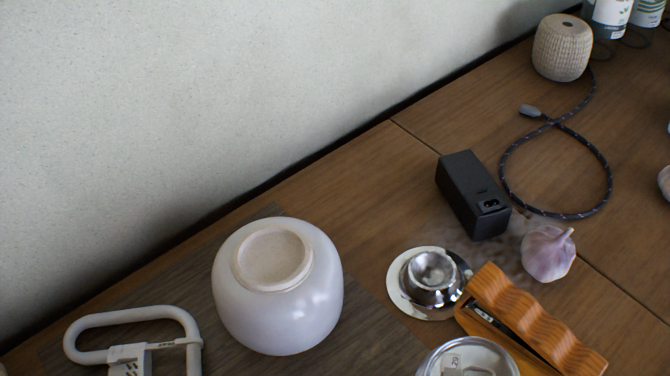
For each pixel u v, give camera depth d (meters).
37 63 0.365
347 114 0.656
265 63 0.523
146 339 0.480
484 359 0.325
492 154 0.633
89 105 0.417
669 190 0.552
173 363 0.463
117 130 0.451
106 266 0.530
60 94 0.393
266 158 0.605
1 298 0.455
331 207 0.585
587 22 0.732
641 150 0.633
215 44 0.470
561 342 0.401
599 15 0.708
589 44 0.685
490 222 0.524
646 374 0.437
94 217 0.485
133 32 0.408
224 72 0.496
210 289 0.517
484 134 0.657
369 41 0.605
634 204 0.573
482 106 0.694
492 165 0.621
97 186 0.469
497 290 0.422
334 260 0.460
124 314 0.478
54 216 0.452
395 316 0.493
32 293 0.479
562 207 0.574
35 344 0.475
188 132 0.508
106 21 0.386
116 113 0.440
